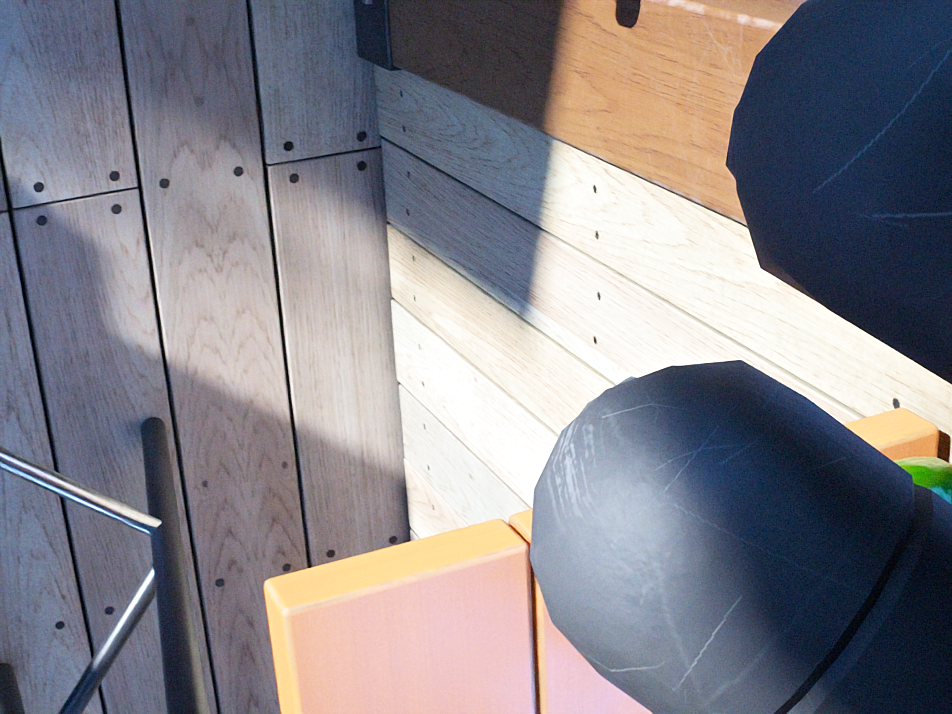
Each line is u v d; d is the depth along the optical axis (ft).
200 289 5.251
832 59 0.270
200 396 5.395
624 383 0.335
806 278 0.289
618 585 0.307
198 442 5.455
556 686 2.460
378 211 5.444
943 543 0.311
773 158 0.280
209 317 5.303
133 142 5.013
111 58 4.830
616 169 3.691
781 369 3.208
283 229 5.308
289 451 5.633
